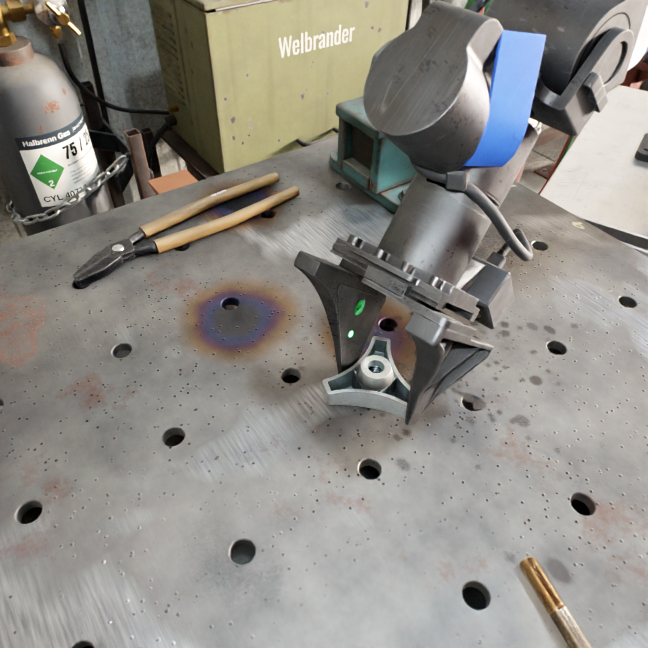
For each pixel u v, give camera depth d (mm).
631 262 552
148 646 308
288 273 532
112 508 363
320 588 331
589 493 376
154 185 655
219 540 350
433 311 298
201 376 442
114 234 571
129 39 1311
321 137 1278
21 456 389
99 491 372
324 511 364
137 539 349
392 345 469
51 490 372
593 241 576
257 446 398
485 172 323
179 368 447
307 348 465
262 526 357
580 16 295
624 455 398
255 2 998
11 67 924
